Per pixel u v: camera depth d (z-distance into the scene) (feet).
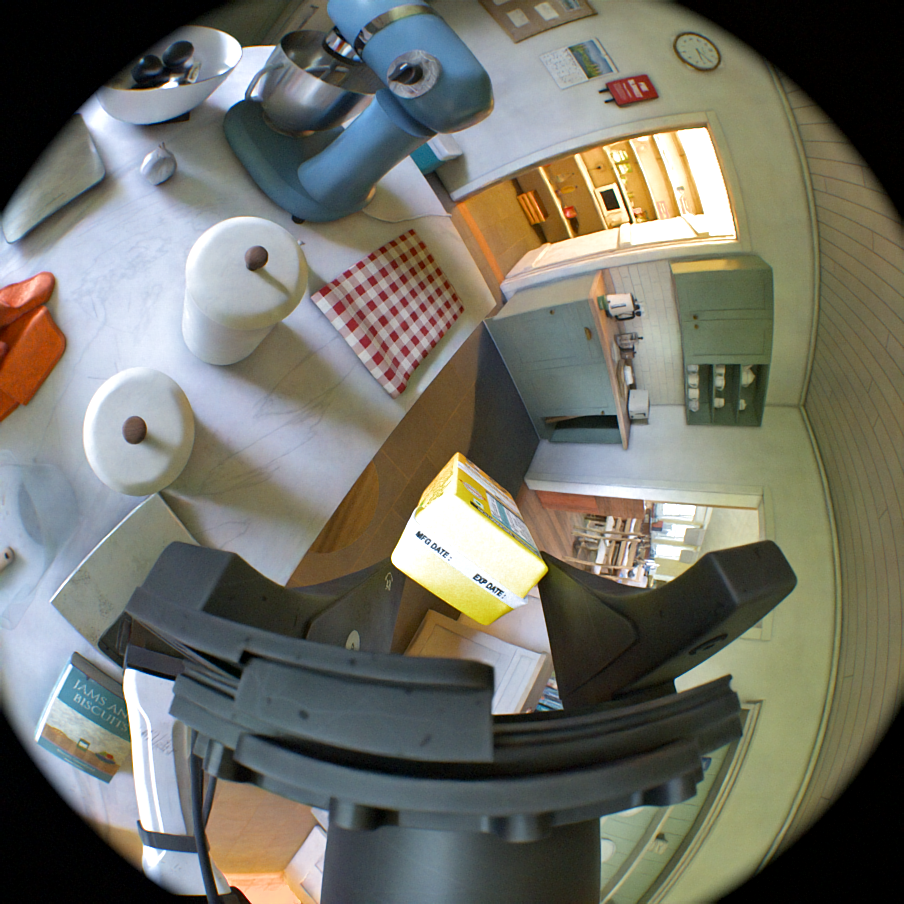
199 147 0.643
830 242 1.717
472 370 7.186
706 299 4.563
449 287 2.076
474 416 7.306
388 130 0.783
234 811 2.320
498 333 7.563
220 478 1.089
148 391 0.561
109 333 0.641
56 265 0.338
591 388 7.254
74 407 0.564
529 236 9.655
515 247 8.797
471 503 0.398
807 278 2.941
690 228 4.921
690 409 7.118
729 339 4.831
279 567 1.296
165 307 0.814
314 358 1.399
